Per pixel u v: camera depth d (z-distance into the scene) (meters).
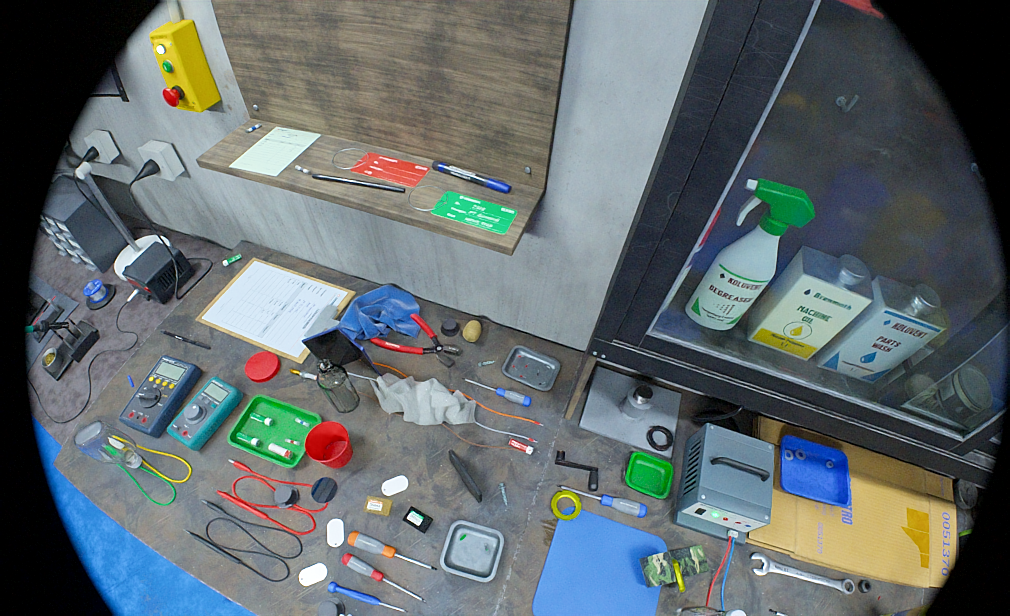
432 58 0.568
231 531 0.728
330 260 1.092
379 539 0.748
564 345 1.034
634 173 0.626
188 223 1.201
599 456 0.869
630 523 0.797
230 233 1.161
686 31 0.457
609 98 0.552
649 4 0.448
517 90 0.568
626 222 0.699
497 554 0.732
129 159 1.040
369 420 0.877
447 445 0.859
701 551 0.772
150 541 0.696
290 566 0.707
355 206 0.646
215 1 0.576
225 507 0.751
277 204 0.980
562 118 0.597
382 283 1.093
